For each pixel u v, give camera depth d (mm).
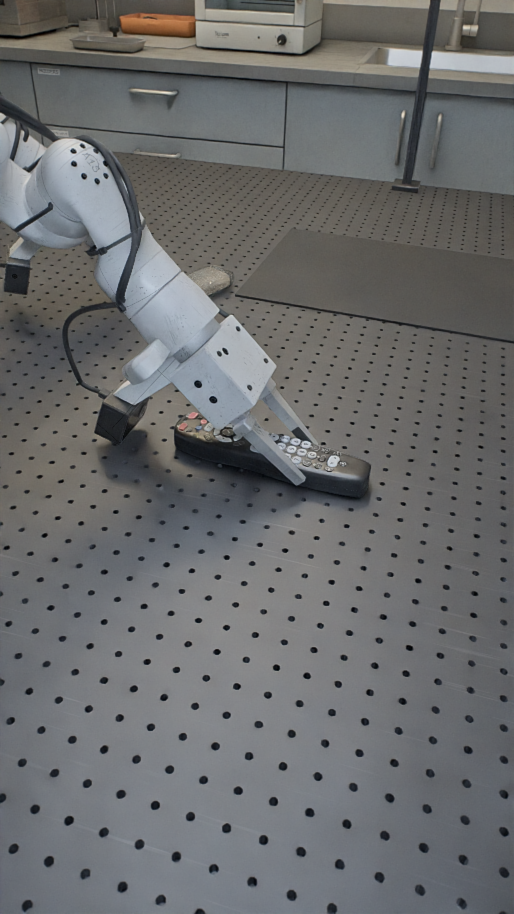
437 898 407
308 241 1261
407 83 1693
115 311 1017
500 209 1455
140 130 1953
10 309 1013
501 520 674
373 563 623
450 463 745
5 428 774
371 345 955
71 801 446
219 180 1566
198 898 404
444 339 975
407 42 2179
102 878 411
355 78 1715
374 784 461
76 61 1864
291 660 538
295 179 1590
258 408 821
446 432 792
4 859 417
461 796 456
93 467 722
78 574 603
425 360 925
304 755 476
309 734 488
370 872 417
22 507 670
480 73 1751
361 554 632
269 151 1897
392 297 1075
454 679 528
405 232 1325
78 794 450
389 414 818
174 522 659
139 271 613
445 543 646
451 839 434
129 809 443
